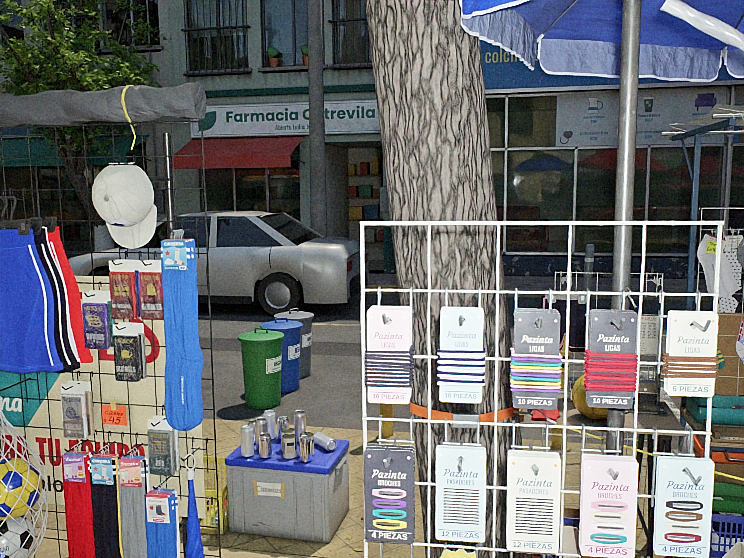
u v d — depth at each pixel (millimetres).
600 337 925
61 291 2125
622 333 920
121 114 2127
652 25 2271
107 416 2291
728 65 2484
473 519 988
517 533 964
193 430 2251
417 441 2071
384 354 955
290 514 3552
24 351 2126
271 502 3570
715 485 3217
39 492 2197
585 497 941
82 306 2168
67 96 2148
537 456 955
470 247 1890
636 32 964
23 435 2391
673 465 933
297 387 6161
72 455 2240
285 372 6048
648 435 3413
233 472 3600
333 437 5002
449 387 966
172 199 2313
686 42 2387
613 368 925
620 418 1040
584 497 941
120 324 2198
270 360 5598
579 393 3034
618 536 940
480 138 1883
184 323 2069
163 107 2078
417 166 1864
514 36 1914
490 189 1918
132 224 2124
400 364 952
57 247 2203
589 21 2216
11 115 2197
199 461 2262
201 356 2128
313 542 3537
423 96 1820
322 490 3487
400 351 951
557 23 2204
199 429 2246
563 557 2174
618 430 1002
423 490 2092
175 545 2219
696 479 881
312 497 3506
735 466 3417
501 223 994
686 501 935
